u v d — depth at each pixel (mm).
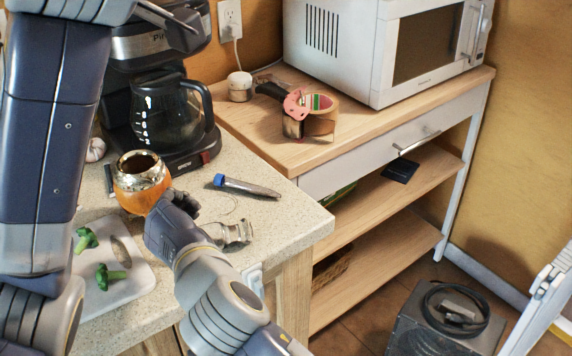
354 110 1108
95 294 601
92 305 586
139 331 578
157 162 666
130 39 650
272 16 1259
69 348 364
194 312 418
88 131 261
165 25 316
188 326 413
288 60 1288
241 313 400
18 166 246
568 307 1593
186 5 655
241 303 407
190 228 523
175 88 766
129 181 644
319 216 736
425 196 1829
